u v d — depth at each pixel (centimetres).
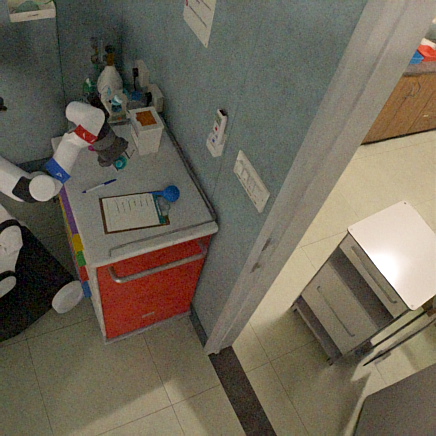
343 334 202.5
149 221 144.6
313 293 214.4
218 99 129.8
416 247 175.3
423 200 328.4
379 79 81.2
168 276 168.1
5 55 188.0
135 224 142.6
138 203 148.3
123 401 193.1
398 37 70.6
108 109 186.7
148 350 211.4
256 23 100.0
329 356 219.8
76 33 197.7
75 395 189.6
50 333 205.2
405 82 293.5
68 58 207.2
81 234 136.3
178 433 189.3
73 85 222.4
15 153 240.7
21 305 193.8
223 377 210.9
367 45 70.7
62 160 116.5
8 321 187.5
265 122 108.9
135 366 204.9
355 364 229.6
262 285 158.0
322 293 207.4
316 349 230.9
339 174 109.1
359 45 71.7
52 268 205.0
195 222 149.0
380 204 314.0
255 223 129.1
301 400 211.1
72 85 222.1
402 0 64.6
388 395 192.1
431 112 354.2
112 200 146.7
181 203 152.8
